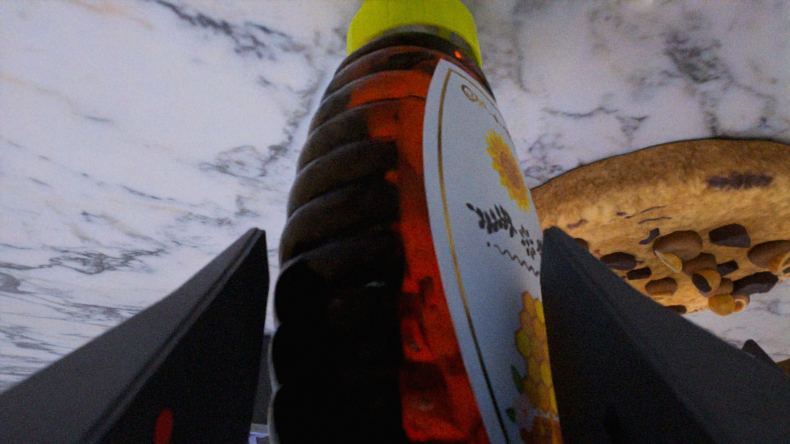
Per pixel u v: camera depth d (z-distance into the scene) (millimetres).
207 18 175
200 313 76
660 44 194
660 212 249
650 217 253
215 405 81
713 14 183
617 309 75
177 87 201
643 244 274
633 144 245
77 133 221
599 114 226
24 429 54
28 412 56
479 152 122
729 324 489
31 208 269
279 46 187
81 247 307
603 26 185
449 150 114
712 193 238
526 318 107
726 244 266
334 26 180
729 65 204
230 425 88
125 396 59
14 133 220
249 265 96
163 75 196
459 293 96
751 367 62
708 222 257
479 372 91
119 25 176
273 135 228
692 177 236
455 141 117
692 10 181
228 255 93
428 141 113
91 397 58
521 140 239
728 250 284
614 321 74
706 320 476
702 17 184
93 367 63
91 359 65
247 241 99
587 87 211
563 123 230
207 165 245
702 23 186
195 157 239
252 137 229
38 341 444
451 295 95
